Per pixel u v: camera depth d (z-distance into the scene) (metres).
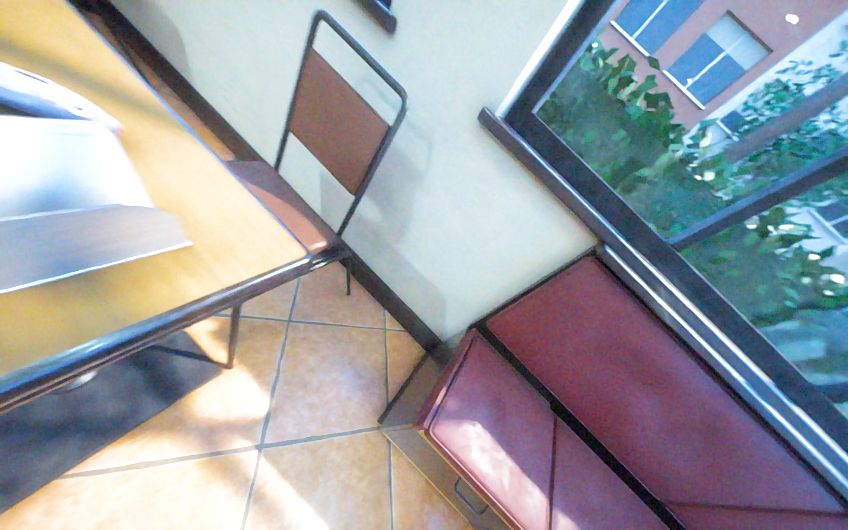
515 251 0.692
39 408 0.512
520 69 0.488
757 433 0.535
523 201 0.612
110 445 0.548
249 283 0.258
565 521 0.609
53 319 0.170
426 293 0.998
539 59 0.505
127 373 0.607
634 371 0.608
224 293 0.240
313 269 0.644
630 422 0.673
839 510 0.528
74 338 0.171
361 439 0.827
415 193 0.777
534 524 0.562
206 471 0.603
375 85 0.668
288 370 0.823
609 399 0.676
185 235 0.249
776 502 0.584
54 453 0.493
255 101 0.969
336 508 0.695
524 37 0.462
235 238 0.276
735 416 0.541
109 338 0.180
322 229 0.678
